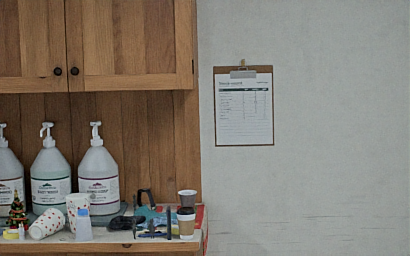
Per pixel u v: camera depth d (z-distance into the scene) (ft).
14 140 13.750
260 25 13.388
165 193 13.787
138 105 13.594
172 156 13.695
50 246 12.143
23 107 13.666
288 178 13.727
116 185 13.288
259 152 13.682
